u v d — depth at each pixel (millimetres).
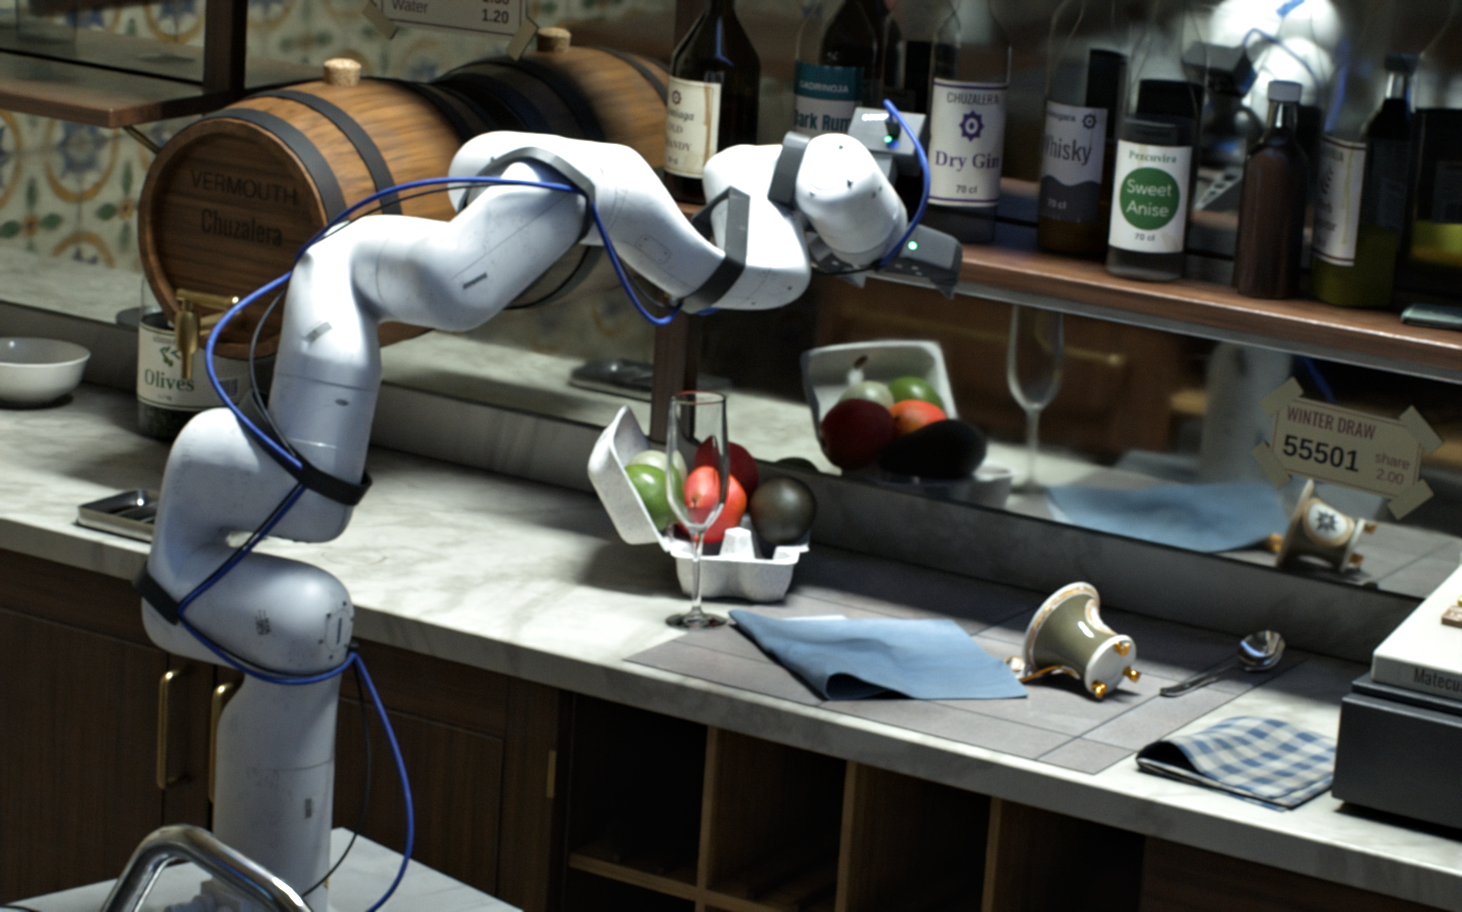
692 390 4089
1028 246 3737
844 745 3461
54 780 3980
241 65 4321
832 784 3799
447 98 4091
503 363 4208
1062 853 3574
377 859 3426
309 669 3143
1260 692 3625
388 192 3113
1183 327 3556
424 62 4194
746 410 4059
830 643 3638
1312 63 3671
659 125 4054
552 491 4164
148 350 4241
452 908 3322
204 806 3879
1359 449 3712
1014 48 3829
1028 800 3374
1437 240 3637
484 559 3888
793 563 3776
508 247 3141
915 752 3424
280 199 3886
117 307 4472
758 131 3994
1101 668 3556
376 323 3206
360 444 3162
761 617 3716
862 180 3355
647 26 4041
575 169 3170
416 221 3179
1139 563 3841
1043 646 3579
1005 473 3914
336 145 3886
